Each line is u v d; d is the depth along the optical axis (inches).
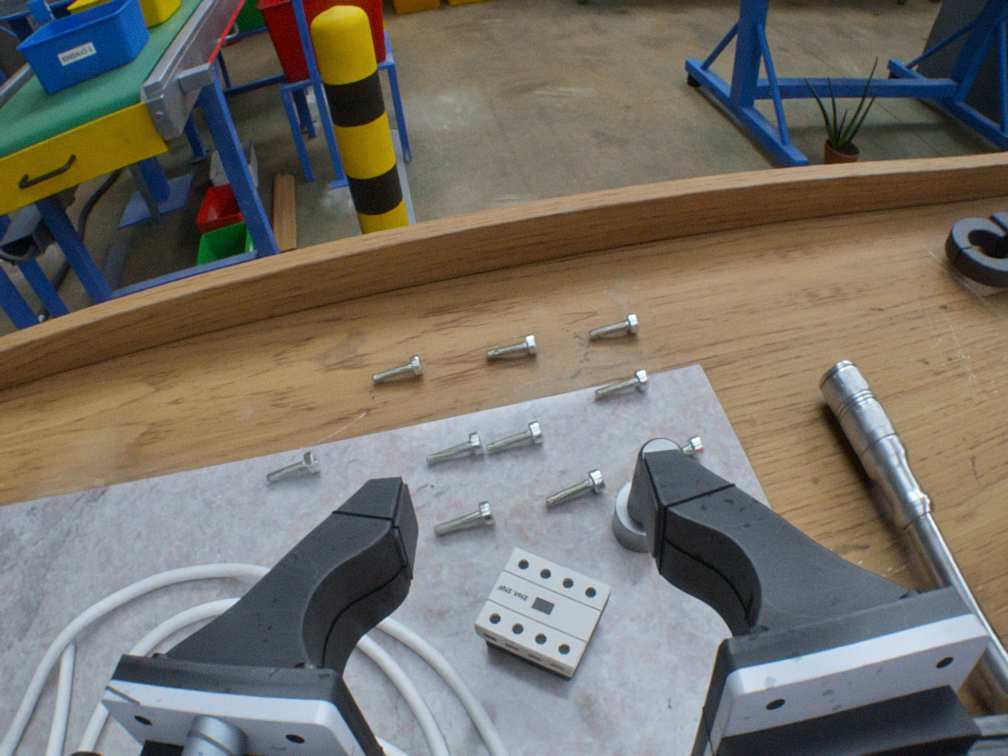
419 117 86.76
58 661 10.44
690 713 9.35
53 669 10.33
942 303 14.80
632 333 14.78
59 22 35.12
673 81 89.61
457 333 15.47
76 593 11.47
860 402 11.75
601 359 14.56
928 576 10.25
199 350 15.98
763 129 71.89
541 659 9.15
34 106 33.66
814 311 14.97
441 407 14.09
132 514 12.72
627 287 16.00
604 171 73.78
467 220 15.78
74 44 32.42
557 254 16.77
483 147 79.48
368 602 5.14
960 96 77.48
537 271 16.65
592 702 9.70
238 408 14.58
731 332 14.75
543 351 14.87
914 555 10.59
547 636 9.11
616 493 12.21
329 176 78.66
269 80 81.02
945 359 13.57
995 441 11.90
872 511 11.36
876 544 10.90
